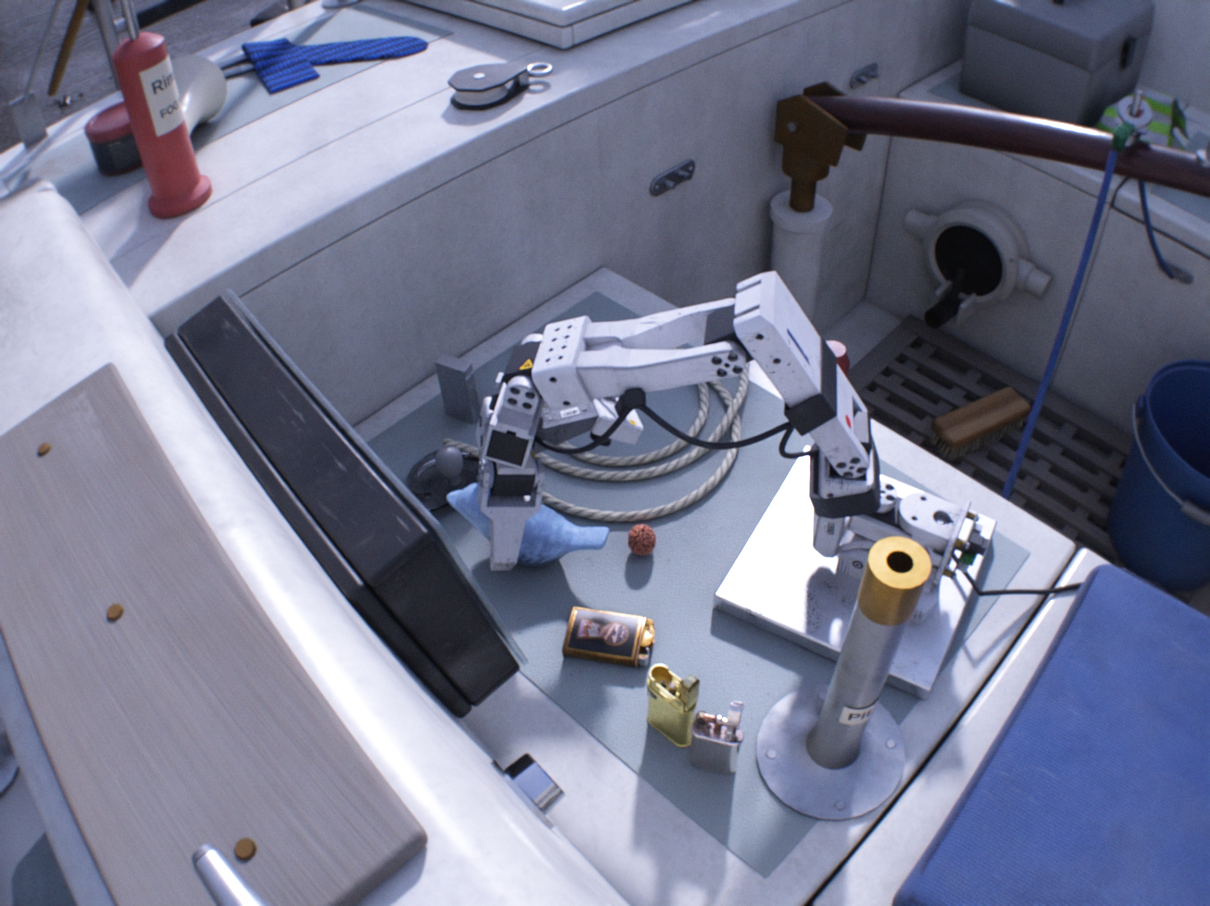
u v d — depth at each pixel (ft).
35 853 1.347
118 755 0.796
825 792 1.928
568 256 3.127
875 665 1.628
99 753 0.796
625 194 3.177
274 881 0.718
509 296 3.013
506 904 0.740
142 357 1.280
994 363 4.655
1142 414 3.478
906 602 1.480
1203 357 3.762
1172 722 1.792
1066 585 2.265
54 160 2.720
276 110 2.782
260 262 2.232
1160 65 4.389
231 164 2.546
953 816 1.735
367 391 2.753
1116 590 2.068
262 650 0.884
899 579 1.460
